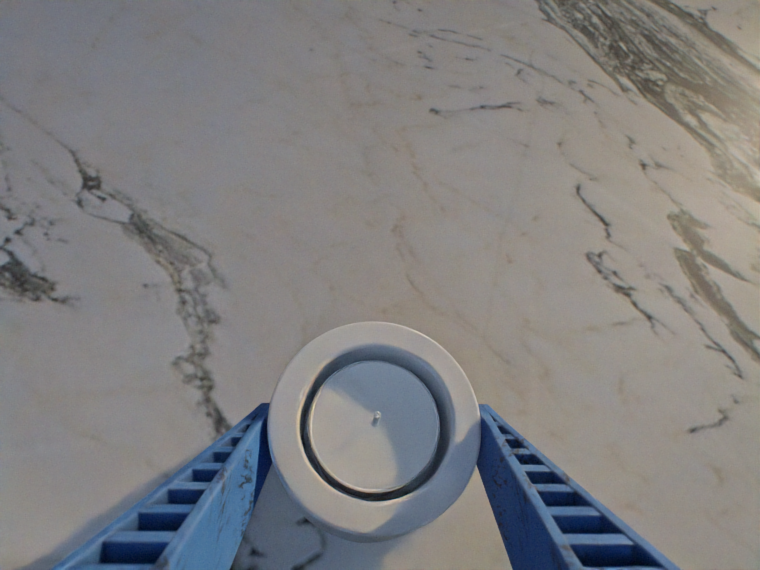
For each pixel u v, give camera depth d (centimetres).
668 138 25.9
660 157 25.3
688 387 19.7
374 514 13.4
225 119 23.8
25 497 15.9
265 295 19.8
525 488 10.7
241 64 25.6
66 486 16.2
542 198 23.4
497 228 22.3
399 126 24.6
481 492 17.2
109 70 24.6
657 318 21.0
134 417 17.3
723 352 20.5
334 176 22.8
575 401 19.0
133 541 8.8
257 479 13.9
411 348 15.7
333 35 27.2
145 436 17.1
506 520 12.0
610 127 25.9
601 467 18.0
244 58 25.8
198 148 22.9
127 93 24.0
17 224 20.3
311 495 13.5
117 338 18.5
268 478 16.8
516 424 18.4
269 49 26.3
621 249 22.4
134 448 16.9
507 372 19.3
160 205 21.3
